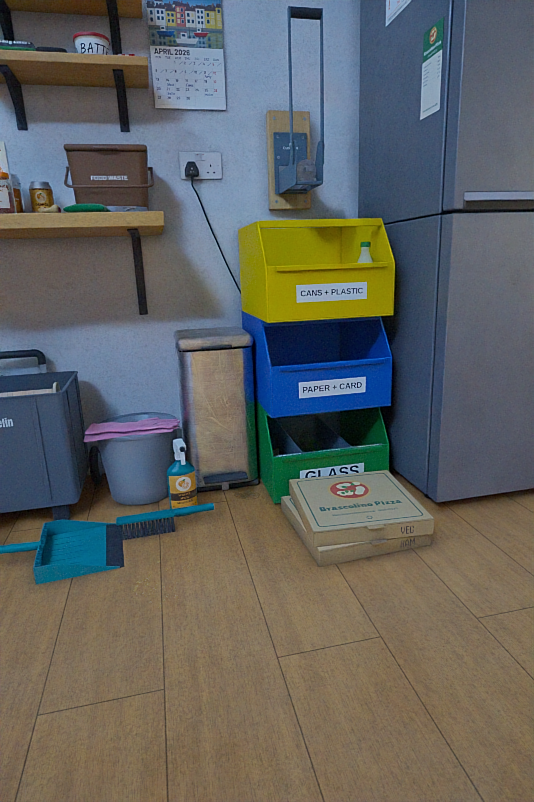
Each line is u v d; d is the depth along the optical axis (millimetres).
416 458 1611
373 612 1112
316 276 1459
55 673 976
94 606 1167
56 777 775
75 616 1135
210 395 1649
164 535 1465
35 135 1619
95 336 1815
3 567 1336
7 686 950
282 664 977
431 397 1495
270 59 1715
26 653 1030
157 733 842
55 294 1751
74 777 774
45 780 771
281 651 1010
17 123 1596
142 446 1585
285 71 1735
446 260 1346
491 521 1474
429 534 1355
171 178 1740
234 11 1656
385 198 1654
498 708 865
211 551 1374
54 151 1642
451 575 1231
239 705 890
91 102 1631
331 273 1467
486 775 754
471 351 1410
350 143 1843
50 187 1520
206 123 1721
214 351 1615
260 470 1798
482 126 1256
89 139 1656
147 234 1711
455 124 1253
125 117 1634
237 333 1656
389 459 1809
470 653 987
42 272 1724
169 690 927
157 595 1197
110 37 1598
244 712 875
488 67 1223
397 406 1708
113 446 1583
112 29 1534
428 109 1360
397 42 1488
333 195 1877
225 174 1775
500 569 1247
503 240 1346
